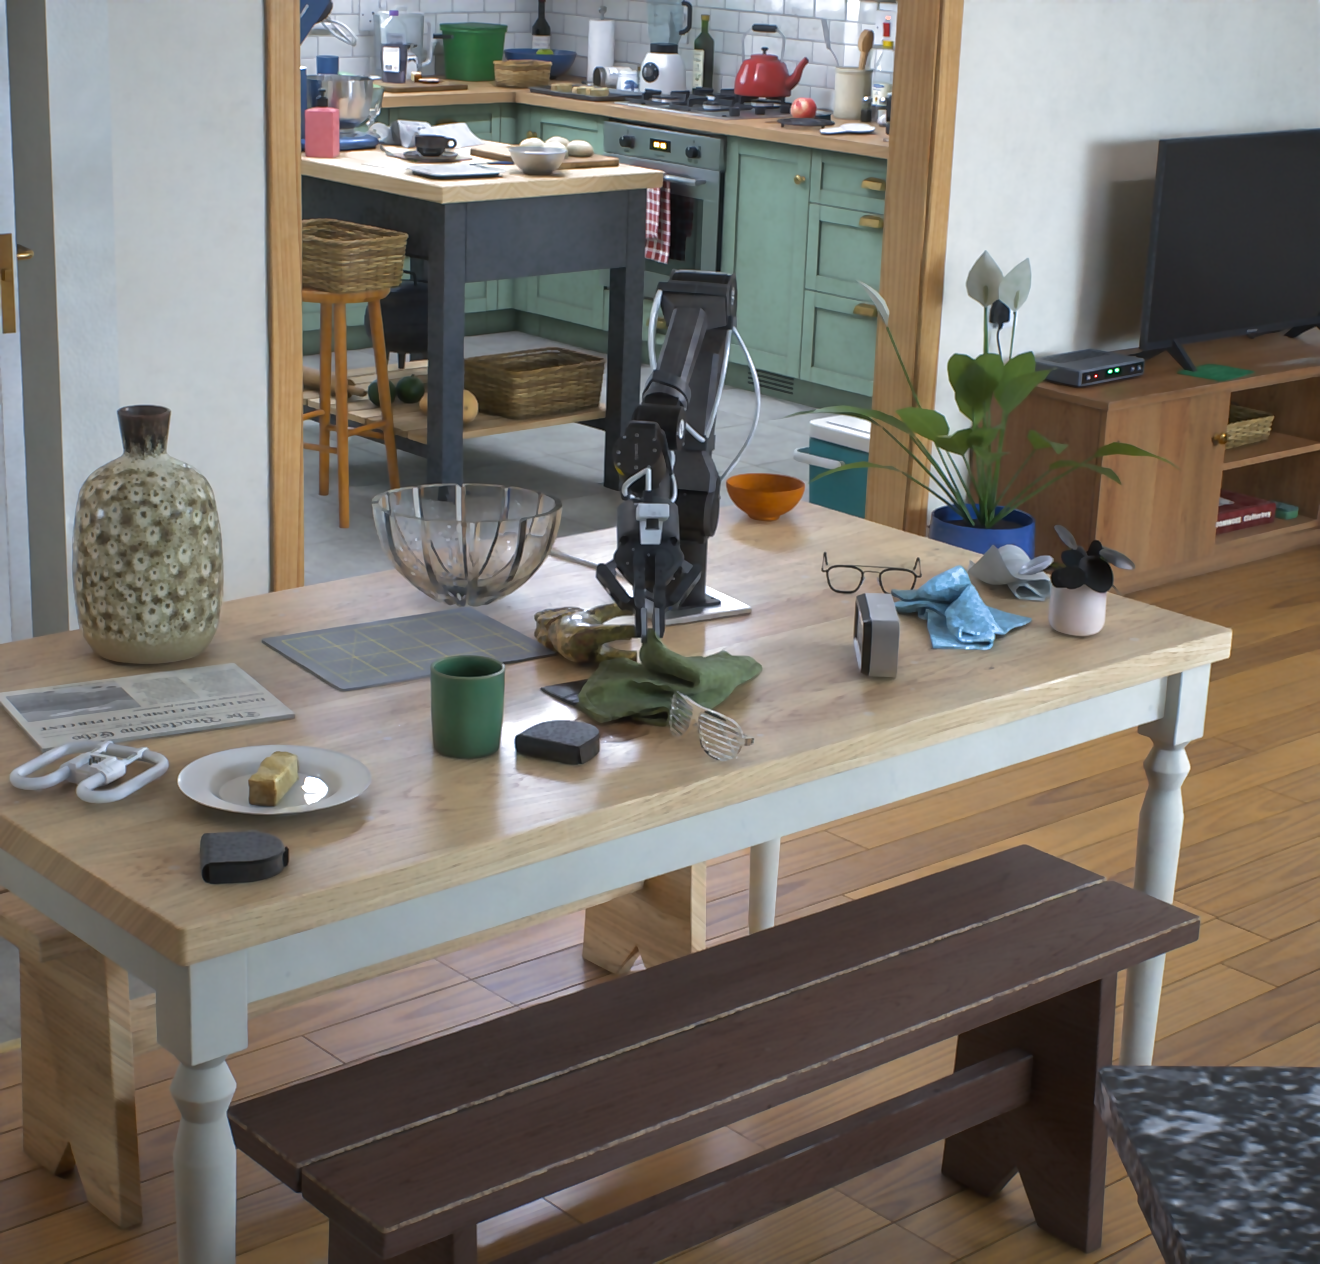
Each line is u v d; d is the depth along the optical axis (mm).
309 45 8924
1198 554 6233
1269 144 6292
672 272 3180
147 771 2565
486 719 2675
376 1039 3683
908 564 3504
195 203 4544
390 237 6310
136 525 2881
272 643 3040
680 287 3145
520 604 3248
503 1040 2721
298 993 3405
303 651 3014
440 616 3173
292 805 2521
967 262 6003
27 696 2812
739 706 2886
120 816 2492
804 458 6399
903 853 4455
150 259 4511
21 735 2706
